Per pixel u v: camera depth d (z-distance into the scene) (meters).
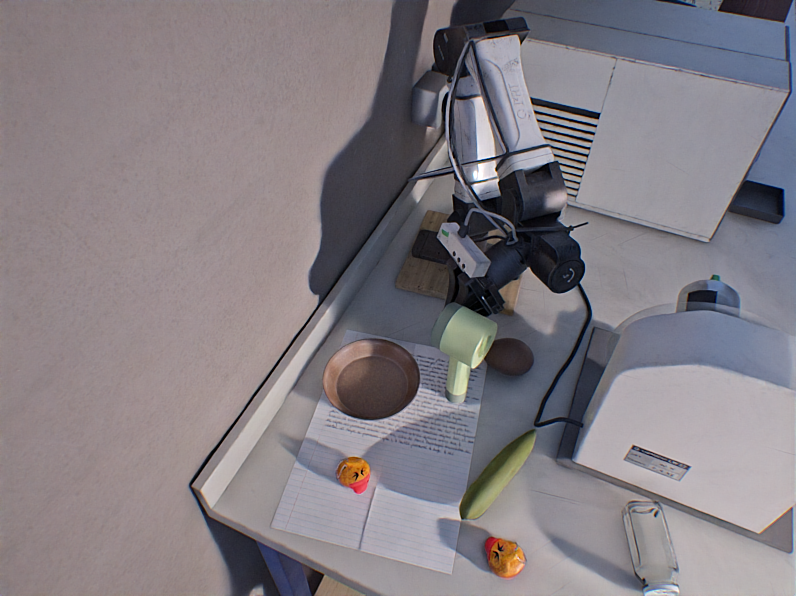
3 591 0.500
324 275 0.929
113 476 0.591
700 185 1.055
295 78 0.674
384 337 0.972
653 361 0.623
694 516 0.764
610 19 1.065
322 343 0.957
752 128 0.954
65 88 0.407
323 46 0.709
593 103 1.037
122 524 0.632
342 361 0.925
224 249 0.649
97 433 0.549
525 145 0.777
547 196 0.777
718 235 1.154
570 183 1.164
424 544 0.746
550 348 0.961
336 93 0.777
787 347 0.603
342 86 0.787
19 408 0.456
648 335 0.655
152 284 0.556
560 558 0.736
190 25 0.498
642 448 0.721
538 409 0.882
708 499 0.735
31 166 0.402
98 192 0.462
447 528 0.760
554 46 0.998
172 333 0.609
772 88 0.903
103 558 0.619
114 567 0.643
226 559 0.919
